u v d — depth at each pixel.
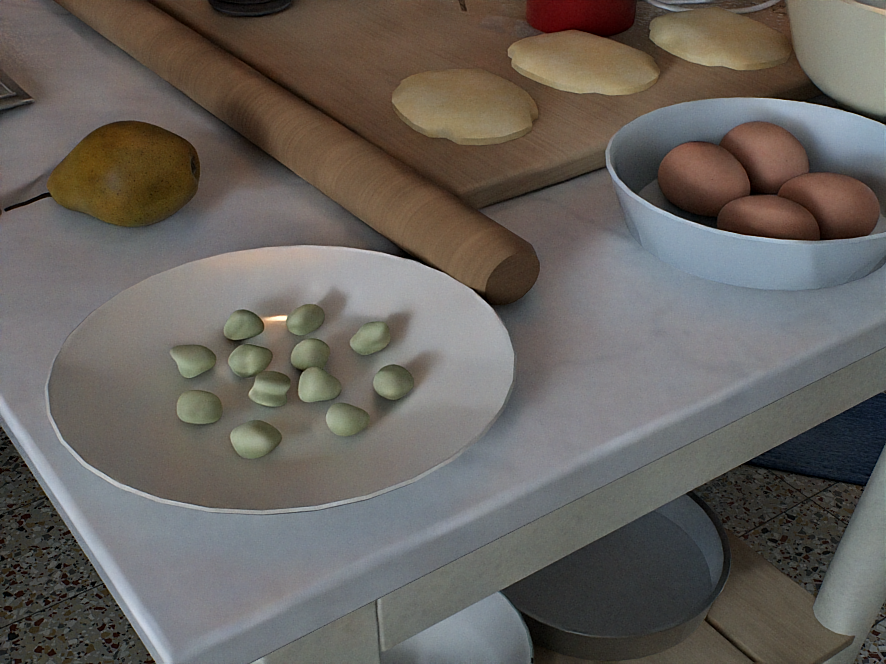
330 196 0.616
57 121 0.716
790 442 1.627
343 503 0.415
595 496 0.592
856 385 0.701
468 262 0.528
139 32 0.753
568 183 0.654
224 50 0.722
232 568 0.413
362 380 0.499
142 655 1.326
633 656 1.047
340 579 0.411
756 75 0.735
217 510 0.412
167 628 0.391
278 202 0.634
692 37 0.761
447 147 0.650
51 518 1.506
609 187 0.650
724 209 0.571
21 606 1.385
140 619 0.396
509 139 0.657
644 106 0.696
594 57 0.731
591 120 0.680
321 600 0.410
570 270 0.578
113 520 0.432
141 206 0.578
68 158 0.588
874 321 0.544
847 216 0.561
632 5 0.786
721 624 1.089
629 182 0.622
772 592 1.121
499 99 0.679
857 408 1.690
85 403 0.468
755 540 1.479
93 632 1.353
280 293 0.545
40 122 0.714
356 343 0.506
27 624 1.363
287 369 0.505
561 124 0.675
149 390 0.488
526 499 0.452
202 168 0.666
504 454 0.464
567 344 0.526
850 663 1.125
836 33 0.615
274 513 0.411
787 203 0.551
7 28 0.842
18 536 1.479
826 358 0.534
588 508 0.596
